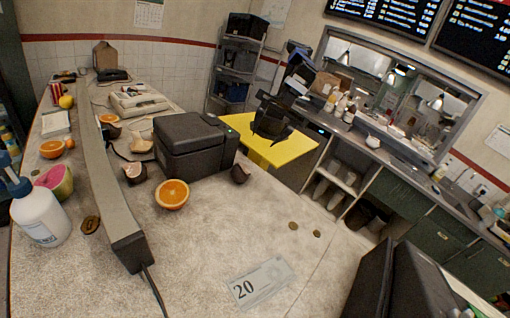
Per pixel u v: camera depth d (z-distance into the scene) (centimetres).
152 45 149.4
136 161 38.2
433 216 93.2
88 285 18.8
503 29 53.6
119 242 18.1
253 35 176.0
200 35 180.5
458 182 100.9
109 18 105.2
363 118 149.1
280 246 35.6
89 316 15.6
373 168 142.0
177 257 28.3
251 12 200.4
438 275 17.9
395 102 668.9
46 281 16.1
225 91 216.4
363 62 473.1
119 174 39.4
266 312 23.8
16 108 57.2
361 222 143.0
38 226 17.0
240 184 48.9
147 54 151.5
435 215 92.0
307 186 187.7
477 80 77.8
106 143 44.6
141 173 37.5
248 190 47.8
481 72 74.1
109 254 24.1
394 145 143.2
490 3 53.5
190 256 29.2
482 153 86.5
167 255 28.0
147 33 138.1
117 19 110.5
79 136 45.6
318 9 147.9
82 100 45.1
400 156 140.2
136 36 132.3
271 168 192.9
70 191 27.1
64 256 20.2
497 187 80.7
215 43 201.7
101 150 30.2
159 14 133.6
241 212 41.0
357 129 164.4
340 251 37.1
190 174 41.7
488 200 87.0
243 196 45.5
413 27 95.5
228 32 184.6
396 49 115.5
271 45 200.3
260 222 39.9
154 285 22.1
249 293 26.0
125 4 107.0
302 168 166.8
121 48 128.9
